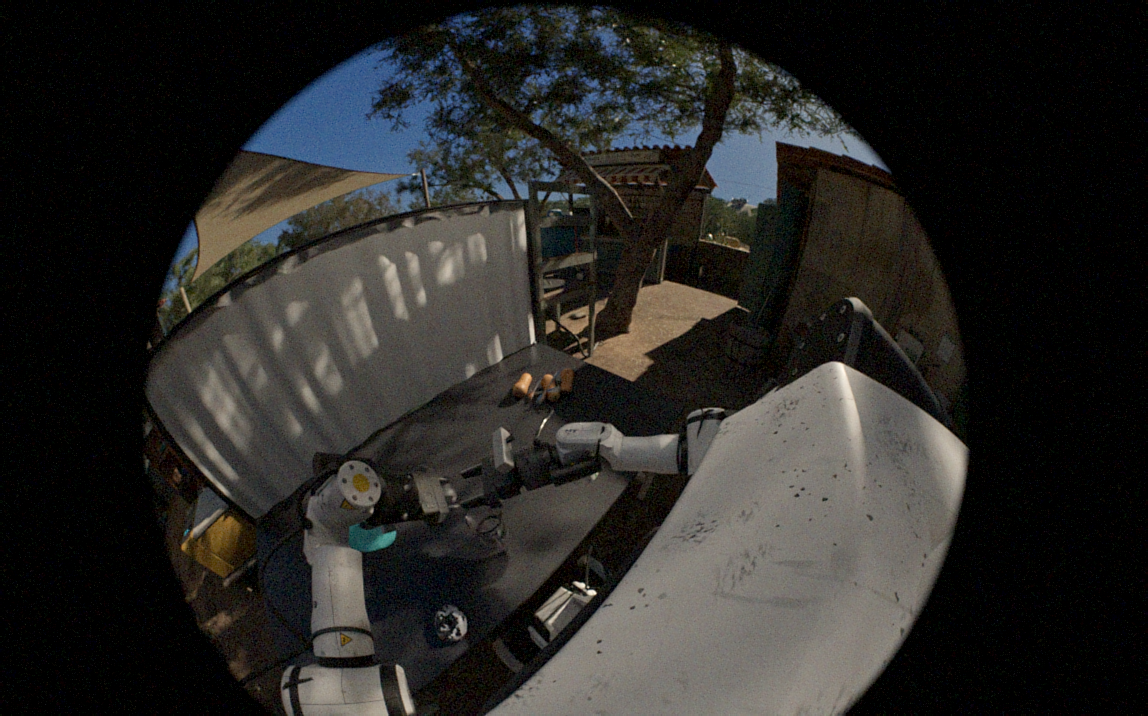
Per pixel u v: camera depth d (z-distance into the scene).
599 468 0.462
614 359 2.608
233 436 0.432
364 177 2.155
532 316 1.278
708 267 5.759
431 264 0.767
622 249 5.213
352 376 0.737
